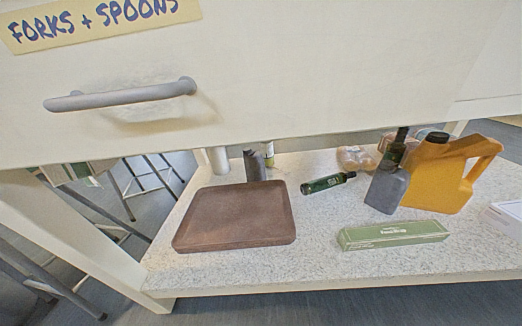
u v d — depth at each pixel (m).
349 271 0.471
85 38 0.130
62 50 0.135
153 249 0.605
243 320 0.591
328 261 0.500
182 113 0.166
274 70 0.144
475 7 0.122
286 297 0.633
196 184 0.920
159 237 0.647
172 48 0.135
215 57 0.138
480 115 0.189
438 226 0.497
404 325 0.534
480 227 0.534
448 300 0.572
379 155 0.951
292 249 0.545
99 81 0.148
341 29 0.129
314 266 0.493
